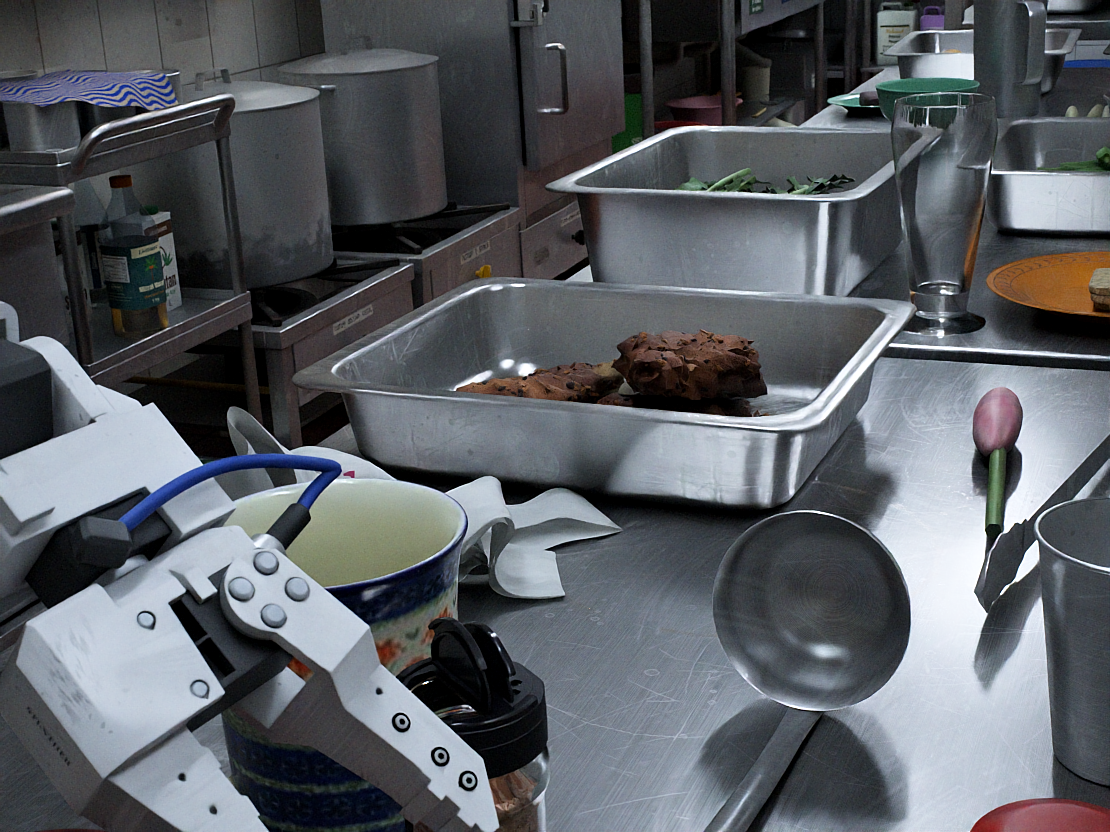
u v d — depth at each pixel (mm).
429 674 462
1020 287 1251
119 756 347
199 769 359
